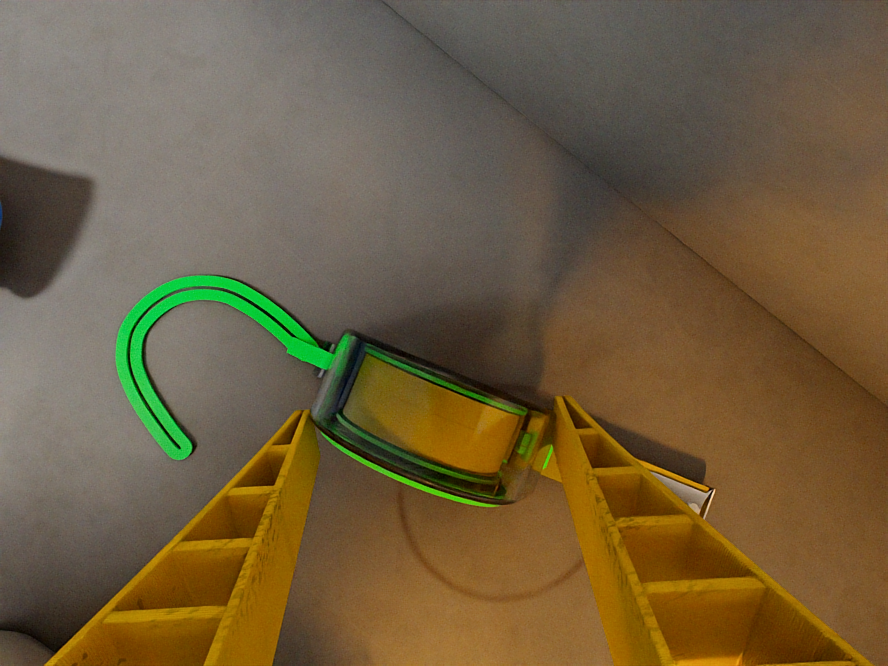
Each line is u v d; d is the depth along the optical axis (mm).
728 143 125
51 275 165
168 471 165
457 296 174
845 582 180
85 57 168
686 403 178
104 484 164
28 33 167
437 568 170
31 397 163
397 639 169
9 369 163
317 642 167
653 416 177
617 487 113
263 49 172
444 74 176
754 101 109
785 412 181
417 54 176
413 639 169
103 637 86
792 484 180
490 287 175
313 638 167
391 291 172
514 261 176
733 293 181
